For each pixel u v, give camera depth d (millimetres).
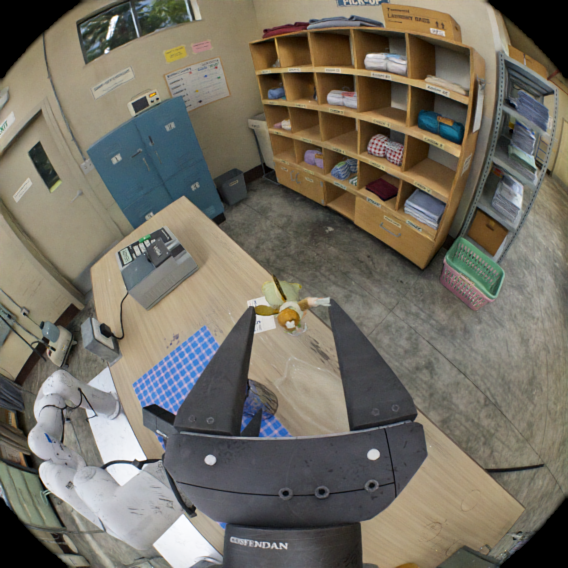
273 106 1775
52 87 537
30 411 1320
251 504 71
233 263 746
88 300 2093
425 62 674
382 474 76
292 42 1084
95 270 883
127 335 656
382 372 133
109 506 110
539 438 646
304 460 89
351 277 1750
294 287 295
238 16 1077
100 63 742
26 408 1337
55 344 1540
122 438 617
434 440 379
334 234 2016
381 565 200
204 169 1797
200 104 1682
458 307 1457
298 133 1744
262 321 618
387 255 1813
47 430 280
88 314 1982
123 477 521
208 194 1983
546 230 1662
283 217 2235
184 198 1040
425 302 1535
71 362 1672
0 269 983
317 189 2012
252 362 561
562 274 1288
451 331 1375
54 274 1639
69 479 162
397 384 123
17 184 883
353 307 1614
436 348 1339
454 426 1025
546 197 2037
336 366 525
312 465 86
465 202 1320
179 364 579
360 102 1091
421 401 1178
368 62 822
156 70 1166
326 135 1553
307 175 1982
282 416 479
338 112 1247
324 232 2046
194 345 605
